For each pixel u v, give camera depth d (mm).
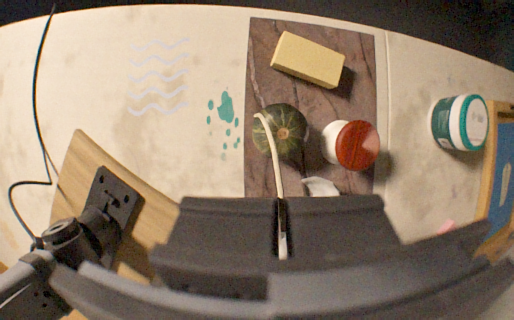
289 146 280
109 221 223
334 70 333
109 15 268
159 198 266
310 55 324
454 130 349
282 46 313
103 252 180
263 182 324
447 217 438
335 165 357
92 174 235
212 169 307
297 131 282
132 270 236
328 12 1336
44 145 217
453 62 463
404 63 414
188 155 299
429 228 418
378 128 387
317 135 351
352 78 375
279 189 132
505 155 529
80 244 131
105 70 266
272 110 281
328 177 353
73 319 161
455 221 448
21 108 199
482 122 351
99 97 261
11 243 134
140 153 278
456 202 448
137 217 252
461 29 1742
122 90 274
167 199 275
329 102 360
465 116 334
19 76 197
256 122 283
